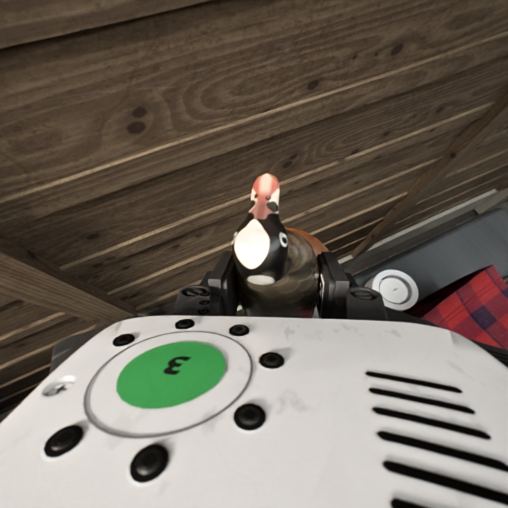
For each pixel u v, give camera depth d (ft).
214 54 0.528
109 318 1.342
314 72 0.667
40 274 0.797
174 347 0.212
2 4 0.354
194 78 0.552
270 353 0.197
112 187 0.692
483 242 1.483
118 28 0.431
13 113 0.469
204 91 0.586
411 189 1.845
